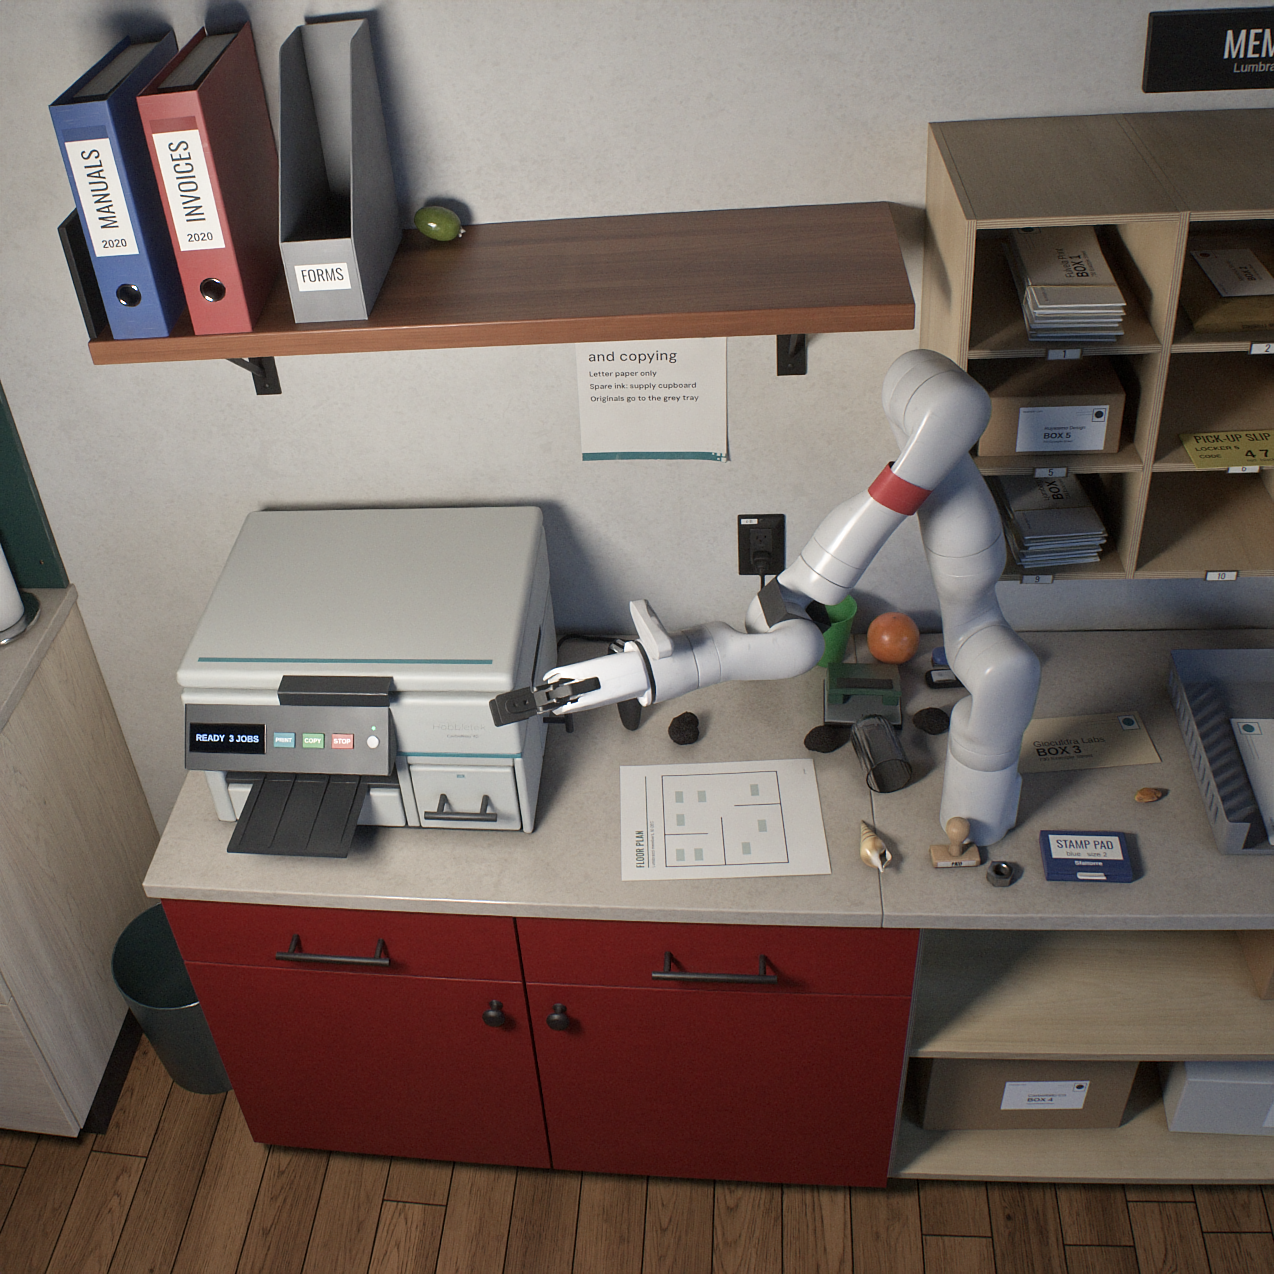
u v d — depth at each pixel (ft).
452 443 7.197
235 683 6.312
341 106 6.185
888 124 5.866
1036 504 5.886
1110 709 6.560
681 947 6.248
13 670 7.618
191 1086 8.548
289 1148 8.178
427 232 6.308
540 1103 7.156
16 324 7.281
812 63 5.785
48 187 6.793
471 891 6.301
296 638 6.430
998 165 5.362
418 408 7.117
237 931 6.775
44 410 7.563
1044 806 6.149
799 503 7.011
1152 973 6.573
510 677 6.016
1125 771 6.228
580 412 6.939
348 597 6.626
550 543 7.437
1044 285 5.320
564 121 6.136
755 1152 7.083
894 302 5.293
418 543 6.900
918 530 6.968
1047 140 5.500
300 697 6.129
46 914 7.808
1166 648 6.828
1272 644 6.715
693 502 7.126
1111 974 6.616
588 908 6.139
